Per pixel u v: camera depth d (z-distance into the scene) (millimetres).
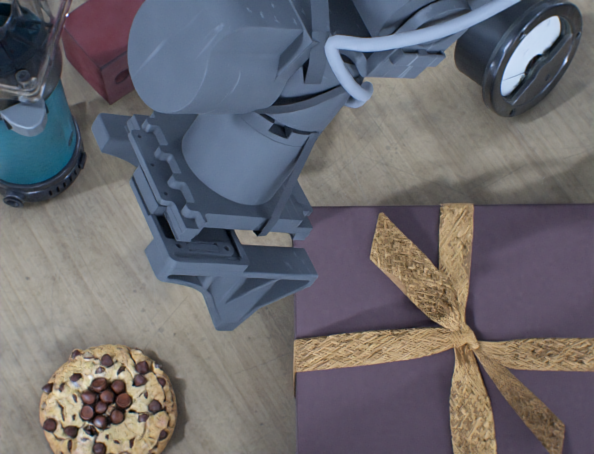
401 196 1006
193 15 663
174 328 969
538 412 882
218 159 754
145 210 755
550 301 915
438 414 887
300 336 905
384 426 884
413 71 709
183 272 746
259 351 963
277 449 938
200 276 773
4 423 943
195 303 975
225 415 946
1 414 946
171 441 939
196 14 662
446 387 894
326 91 722
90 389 936
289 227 788
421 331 904
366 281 920
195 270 749
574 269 924
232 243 774
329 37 683
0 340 965
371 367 898
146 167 757
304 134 743
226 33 650
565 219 937
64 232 995
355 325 909
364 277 921
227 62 666
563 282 920
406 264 913
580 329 908
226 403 949
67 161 981
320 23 674
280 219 778
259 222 772
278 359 961
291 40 680
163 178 758
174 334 967
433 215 937
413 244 915
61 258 987
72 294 977
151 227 750
